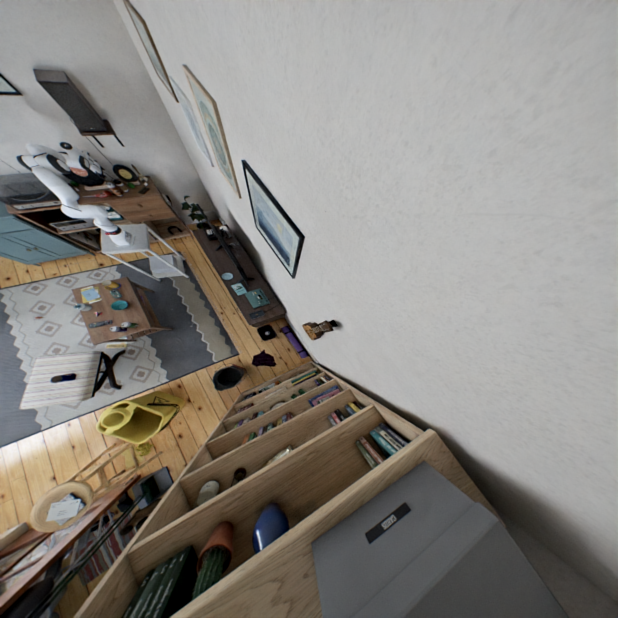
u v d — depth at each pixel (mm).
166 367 1959
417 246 256
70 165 1317
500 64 128
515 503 385
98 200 1654
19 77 1108
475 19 127
